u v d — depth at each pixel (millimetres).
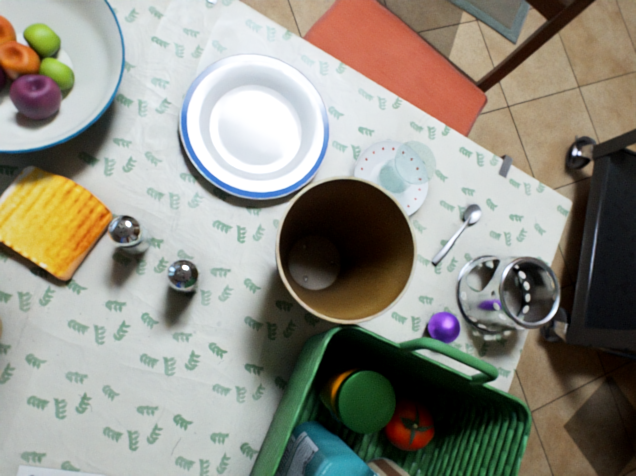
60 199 522
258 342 578
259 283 587
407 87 1009
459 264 661
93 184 553
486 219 682
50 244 514
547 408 1519
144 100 580
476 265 668
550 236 706
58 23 548
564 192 1644
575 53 1737
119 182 561
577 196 1656
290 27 1462
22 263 524
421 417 562
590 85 1736
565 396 1541
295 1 1477
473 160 689
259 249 593
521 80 1659
